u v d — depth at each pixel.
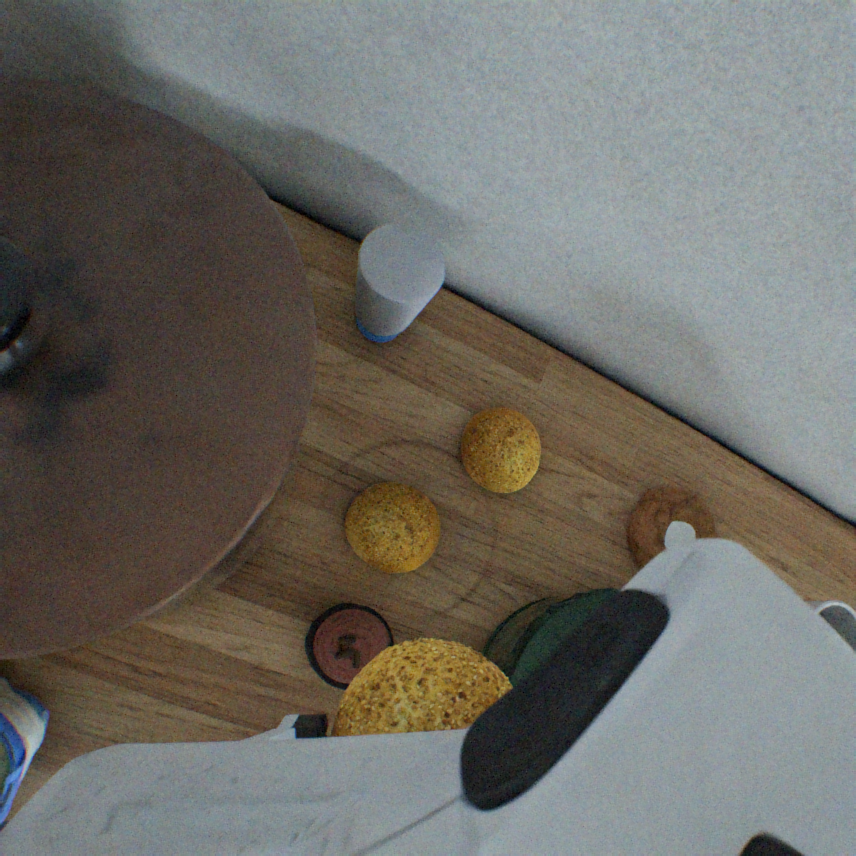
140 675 0.404
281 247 0.234
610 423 0.596
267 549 0.451
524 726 0.070
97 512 0.193
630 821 0.056
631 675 0.061
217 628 0.431
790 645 0.067
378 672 0.207
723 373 0.536
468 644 0.521
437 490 0.515
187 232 0.208
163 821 0.119
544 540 0.558
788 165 0.308
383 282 0.394
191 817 0.123
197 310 0.209
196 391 0.210
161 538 0.208
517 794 0.057
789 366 0.492
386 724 0.197
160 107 0.377
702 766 0.060
